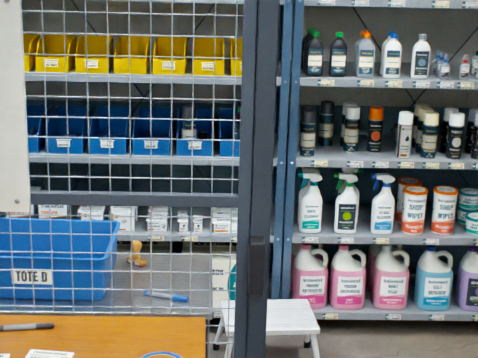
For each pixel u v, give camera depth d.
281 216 3.847
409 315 4.013
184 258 2.675
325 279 3.995
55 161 3.743
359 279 3.984
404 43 4.102
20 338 2.076
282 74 3.653
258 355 2.276
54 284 2.353
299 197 3.971
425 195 3.886
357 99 4.178
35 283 2.352
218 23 4.050
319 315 4.000
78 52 3.707
